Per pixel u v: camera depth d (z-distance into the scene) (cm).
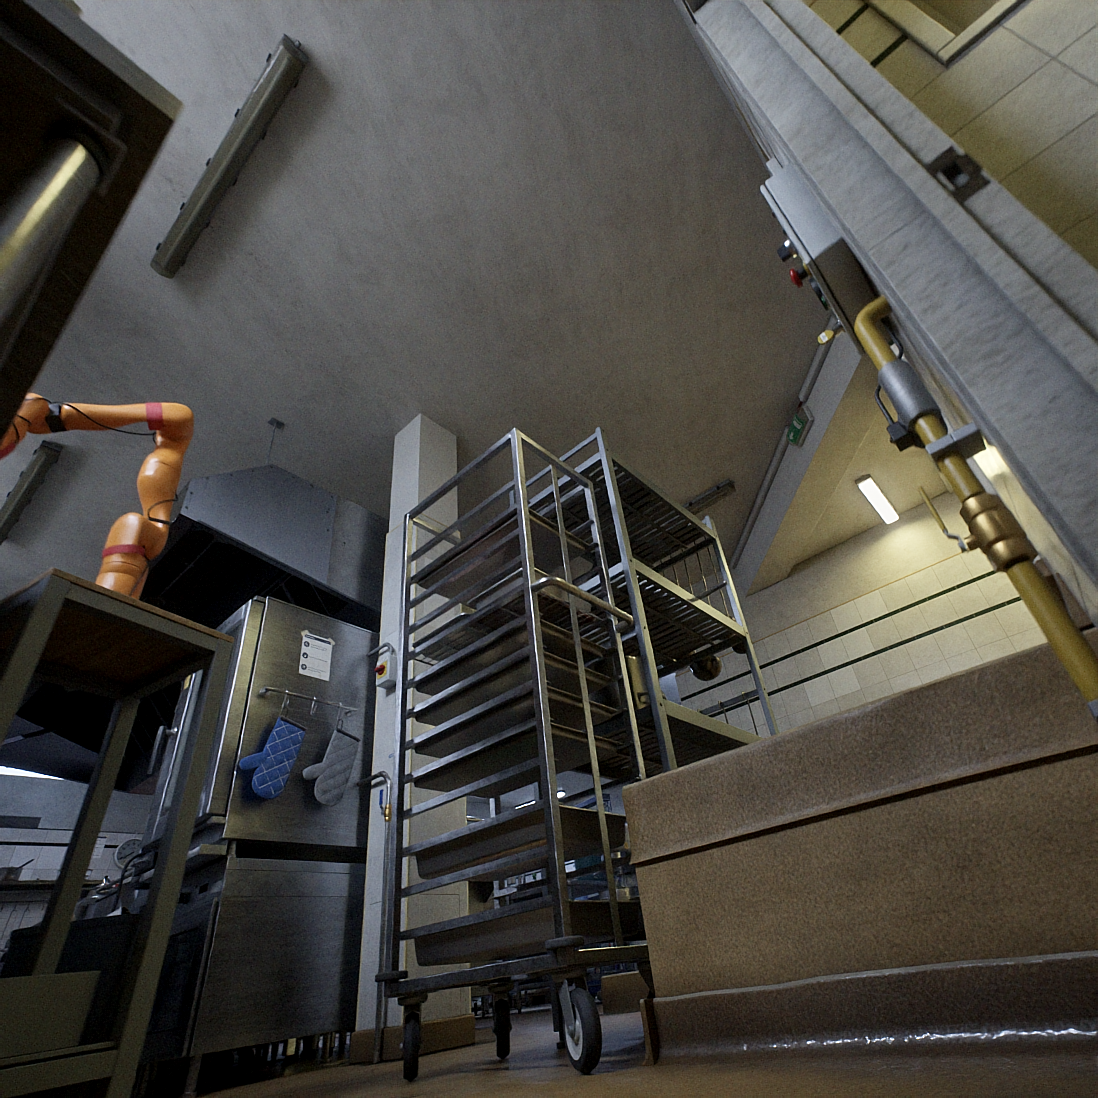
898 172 90.1
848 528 495.2
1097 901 81.7
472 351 355.7
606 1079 99.4
